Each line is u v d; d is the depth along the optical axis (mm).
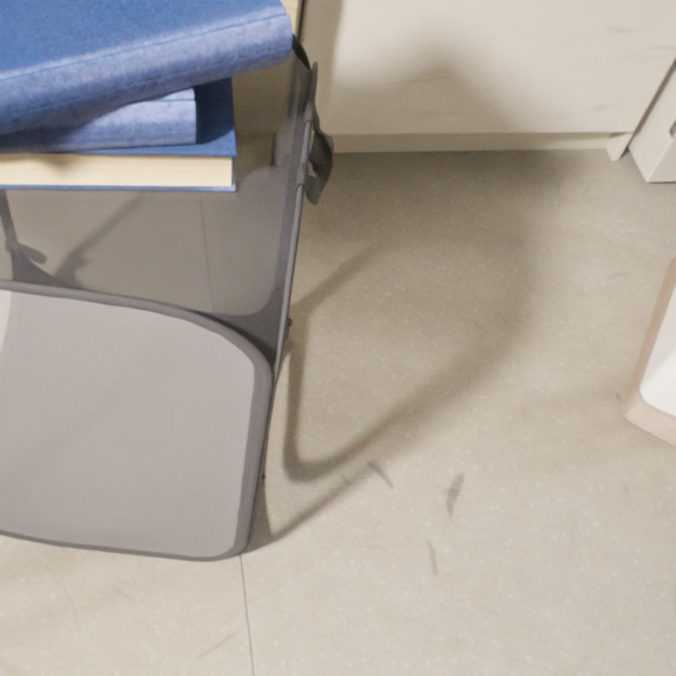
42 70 496
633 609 991
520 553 1010
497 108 1269
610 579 1008
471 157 1394
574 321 1227
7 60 495
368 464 1048
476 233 1298
